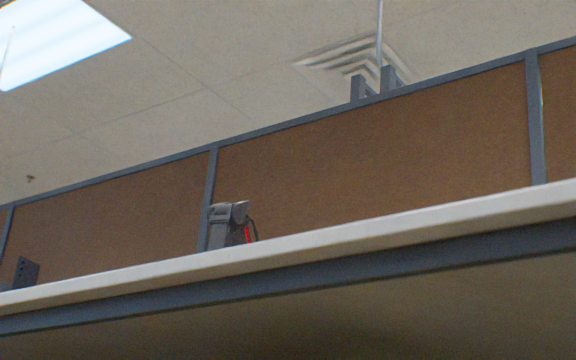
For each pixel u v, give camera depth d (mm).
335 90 4922
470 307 1476
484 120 2370
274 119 5331
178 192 3053
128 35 4593
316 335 1725
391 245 1241
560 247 1086
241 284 1399
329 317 1602
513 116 2317
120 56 4818
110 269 3106
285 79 4894
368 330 1660
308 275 1320
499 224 1139
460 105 2443
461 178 2336
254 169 2860
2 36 4717
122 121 5521
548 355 1718
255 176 2842
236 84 4989
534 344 1653
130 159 6026
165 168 3157
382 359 1860
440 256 1189
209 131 5547
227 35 4544
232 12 4355
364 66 4705
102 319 1582
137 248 3062
